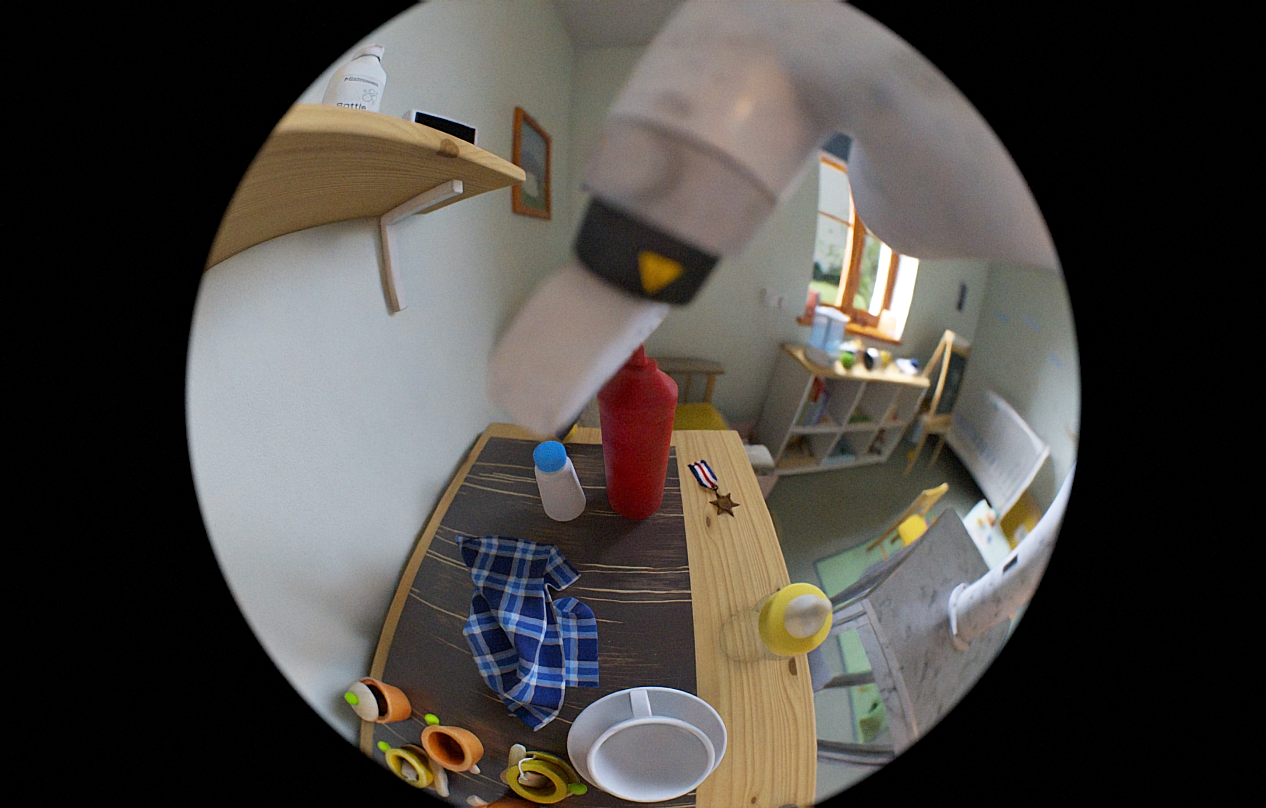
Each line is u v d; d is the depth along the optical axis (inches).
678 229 2.49
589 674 5.66
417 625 5.50
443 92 4.71
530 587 8.25
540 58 10.35
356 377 7.16
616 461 10.15
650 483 10.81
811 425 46.17
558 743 2.66
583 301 3.24
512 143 15.13
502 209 17.85
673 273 3.21
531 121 15.59
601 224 2.94
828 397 42.49
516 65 8.34
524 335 3.16
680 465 15.76
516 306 24.41
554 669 5.62
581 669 5.82
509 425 18.82
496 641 5.79
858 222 36.29
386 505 8.43
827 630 3.67
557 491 10.93
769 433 54.10
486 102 8.87
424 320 11.79
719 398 58.12
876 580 13.12
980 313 30.19
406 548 9.06
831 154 23.93
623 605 8.47
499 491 13.34
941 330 39.98
